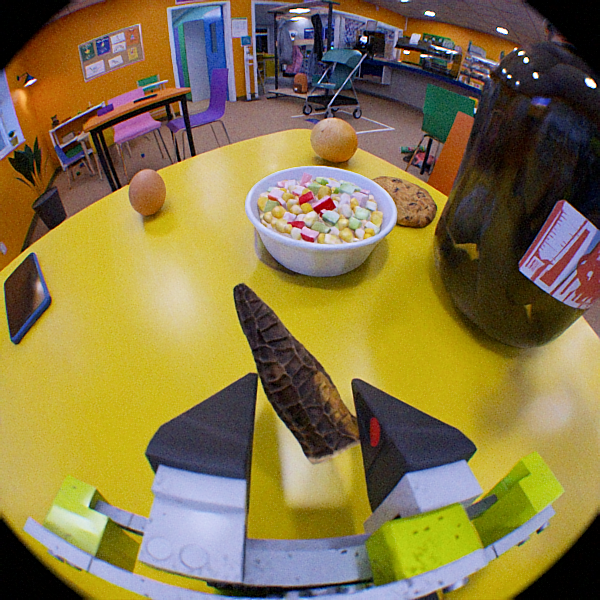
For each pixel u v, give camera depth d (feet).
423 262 0.711
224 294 0.634
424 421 0.250
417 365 0.520
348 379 0.506
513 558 0.194
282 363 0.311
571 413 0.384
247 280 0.661
